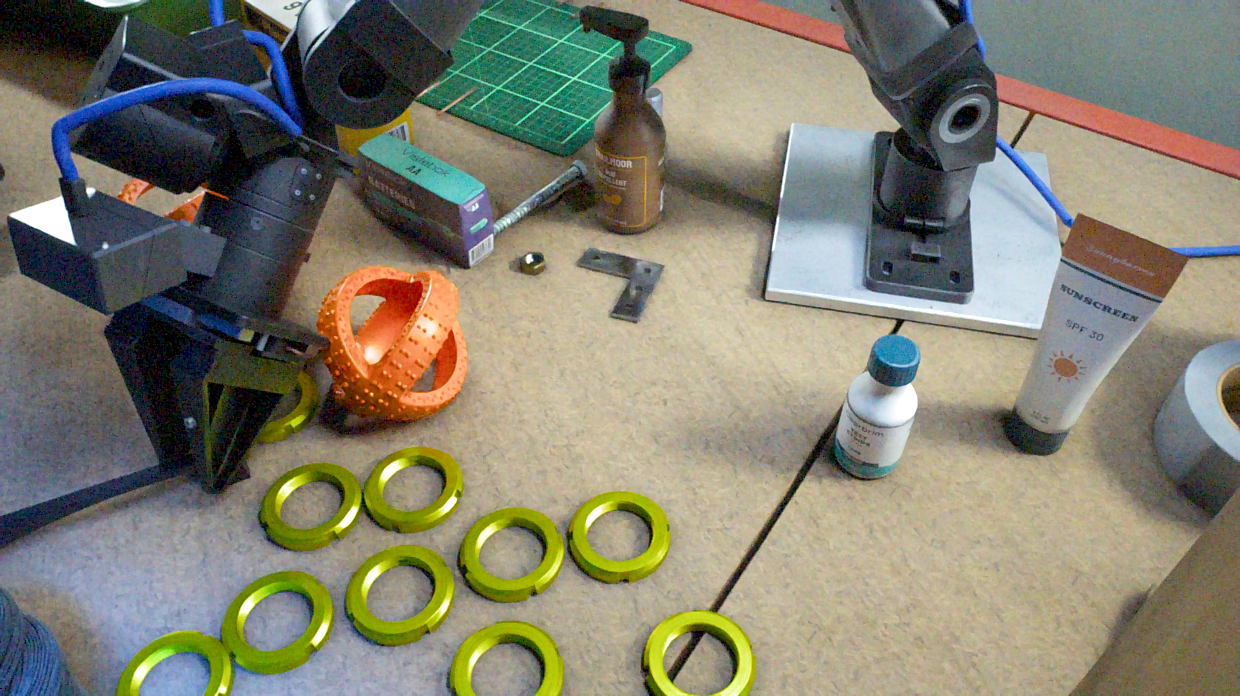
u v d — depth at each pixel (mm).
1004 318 655
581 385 629
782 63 906
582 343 655
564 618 515
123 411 612
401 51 474
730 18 965
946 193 677
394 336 638
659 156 690
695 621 505
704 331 663
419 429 603
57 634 506
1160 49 848
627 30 621
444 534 551
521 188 772
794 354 649
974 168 672
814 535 552
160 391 532
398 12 459
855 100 863
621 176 690
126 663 495
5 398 619
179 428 553
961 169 664
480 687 489
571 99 857
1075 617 516
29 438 596
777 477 579
